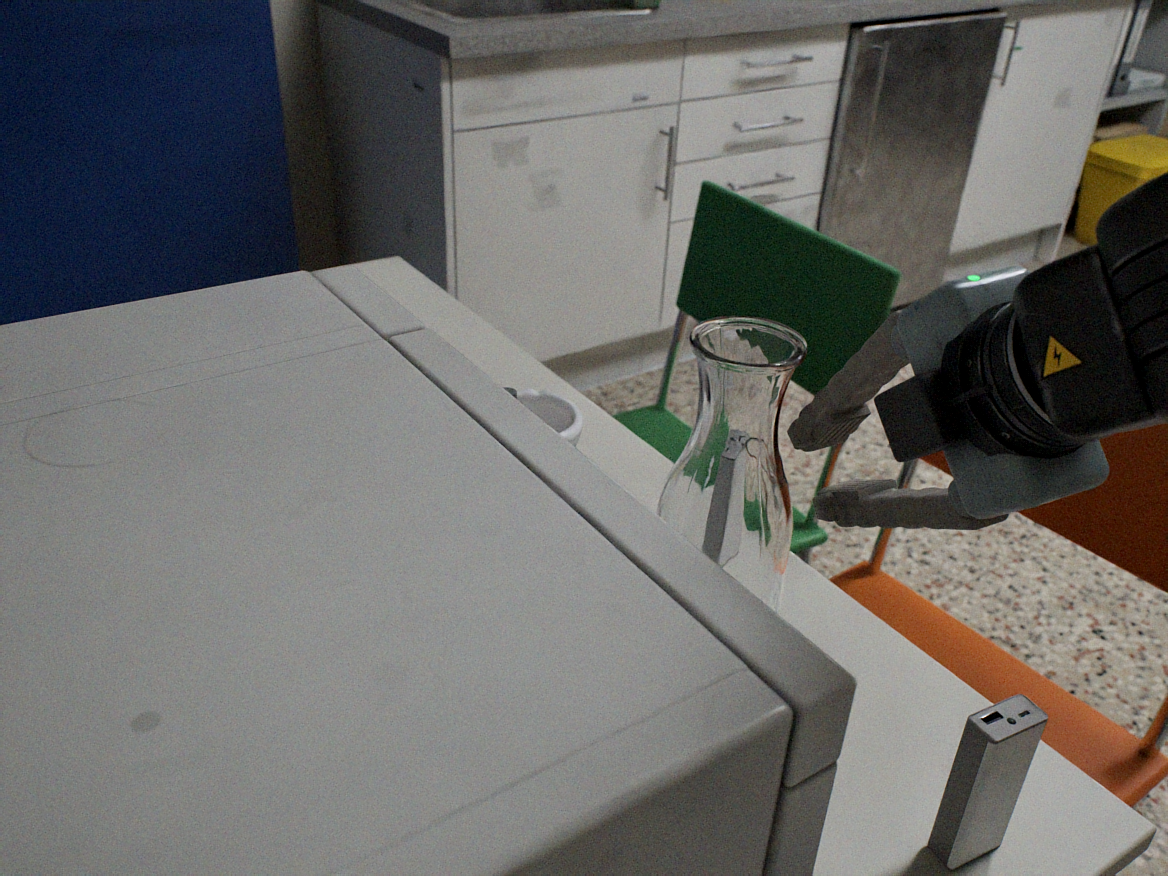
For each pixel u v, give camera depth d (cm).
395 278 135.8
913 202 291.8
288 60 244.0
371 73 225.1
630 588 41.7
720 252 150.2
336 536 43.8
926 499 50.1
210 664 37.1
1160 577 105.4
